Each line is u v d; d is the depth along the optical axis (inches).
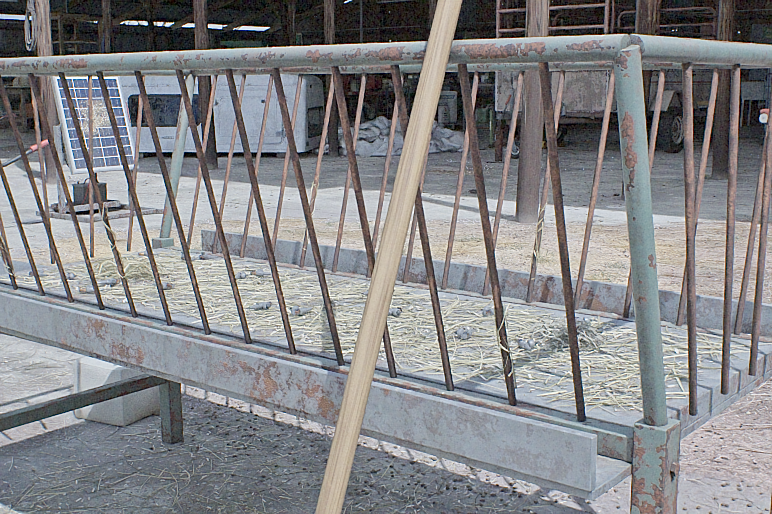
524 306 68.30
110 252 207.03
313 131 522.38
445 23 40.42
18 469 91.12
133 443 97.63
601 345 57.56
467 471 90.15
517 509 82.05
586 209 272.90
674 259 195.20
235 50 49.45
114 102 269.01
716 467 90.46
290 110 462.10
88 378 103.15
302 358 55.79
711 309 65.37
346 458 38.28
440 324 48.28
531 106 240.98
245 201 296.21
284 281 76.96
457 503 83.31
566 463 40.74
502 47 39.49
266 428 101.70
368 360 38.72
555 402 47.87
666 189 321.72
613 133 663.85
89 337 61.54
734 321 64.49
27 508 82.70
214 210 55.70
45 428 101.83
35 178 373.43
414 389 50.49
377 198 301.61
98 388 90.69
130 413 102.60
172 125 467.53
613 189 322.58
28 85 730.13
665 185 333.97
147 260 79.19
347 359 55.53
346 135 47.00
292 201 295.42
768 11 746.99
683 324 62.96
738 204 281.72
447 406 44.28
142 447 96.54
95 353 61.79
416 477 88.86
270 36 1073.43
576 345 43.64
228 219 257.44
